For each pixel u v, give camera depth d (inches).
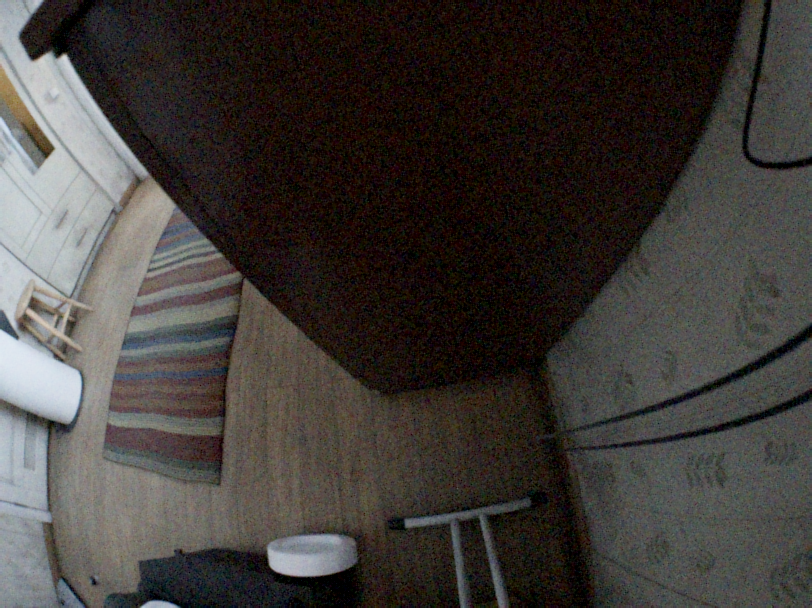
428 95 5.57
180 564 17.23
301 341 34.55
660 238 10.05
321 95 5.26
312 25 3.93
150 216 57.84
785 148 2.78
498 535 21.82
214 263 43.70
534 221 9.62
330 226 8.78
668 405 6.74
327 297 12.29
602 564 15.09
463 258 11.11
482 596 19.02
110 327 42.24
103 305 45.90
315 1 3.52
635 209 9.31
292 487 26.48
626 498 13.55
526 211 9.15
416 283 12.25
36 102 24.88
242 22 3.53
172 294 42.30
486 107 5.90
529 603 17.75
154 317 40.65
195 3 2.84
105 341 40.82
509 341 20.44
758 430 4.96
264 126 5.61
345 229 8.99
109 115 3.99
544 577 18.85
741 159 4.79
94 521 24.10
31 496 20.42
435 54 4.75
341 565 17.78
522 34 4.32
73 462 29.34
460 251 10.71
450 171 7.52
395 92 5.44
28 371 24.26
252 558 20.38
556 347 23.86
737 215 5.69
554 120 6.19
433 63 4.92
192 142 5.44
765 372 4.99
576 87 5.33
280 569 16.56
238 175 6.58
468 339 18.82
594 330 17.25
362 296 12.59
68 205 45.51
